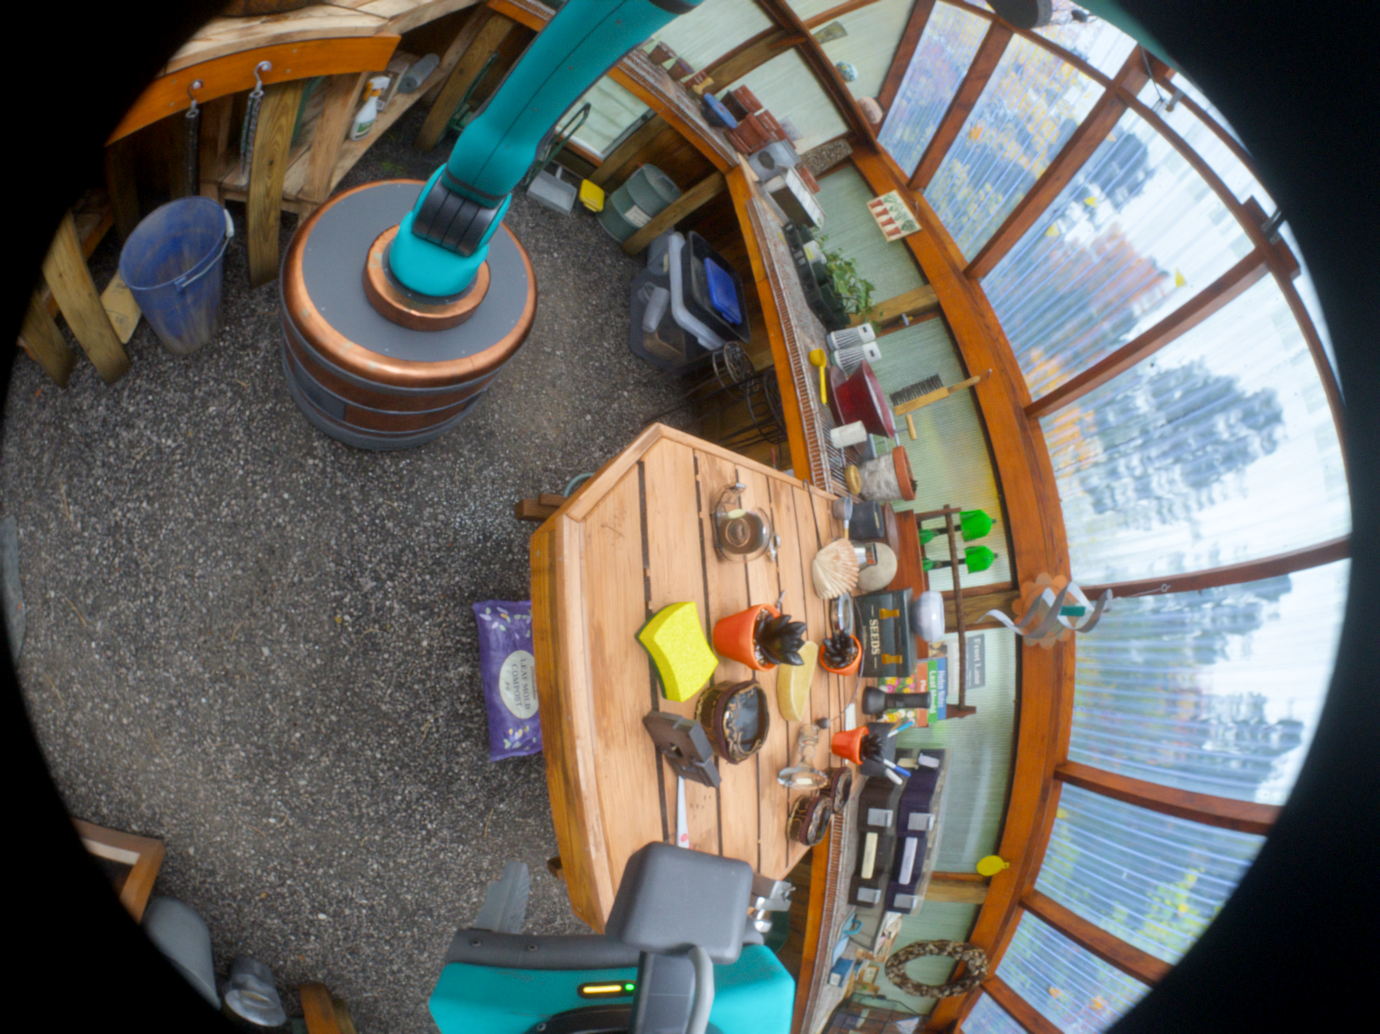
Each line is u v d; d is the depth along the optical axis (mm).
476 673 922
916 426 1240
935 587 1140
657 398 1736
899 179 1185
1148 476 513
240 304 503
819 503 792
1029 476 897
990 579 1008
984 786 853
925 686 881
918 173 1058
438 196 369
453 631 908
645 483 410
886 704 794
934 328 1190
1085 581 753
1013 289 890
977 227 957
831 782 577
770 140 1246
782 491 659
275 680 524
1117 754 479
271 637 540
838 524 867
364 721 663
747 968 62
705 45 881
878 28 631
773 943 1003
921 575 964
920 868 618
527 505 583
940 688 869
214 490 478
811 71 968
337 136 362
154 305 206
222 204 320
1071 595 719
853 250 1435
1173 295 301
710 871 53
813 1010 512
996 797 808
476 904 659
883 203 1244
